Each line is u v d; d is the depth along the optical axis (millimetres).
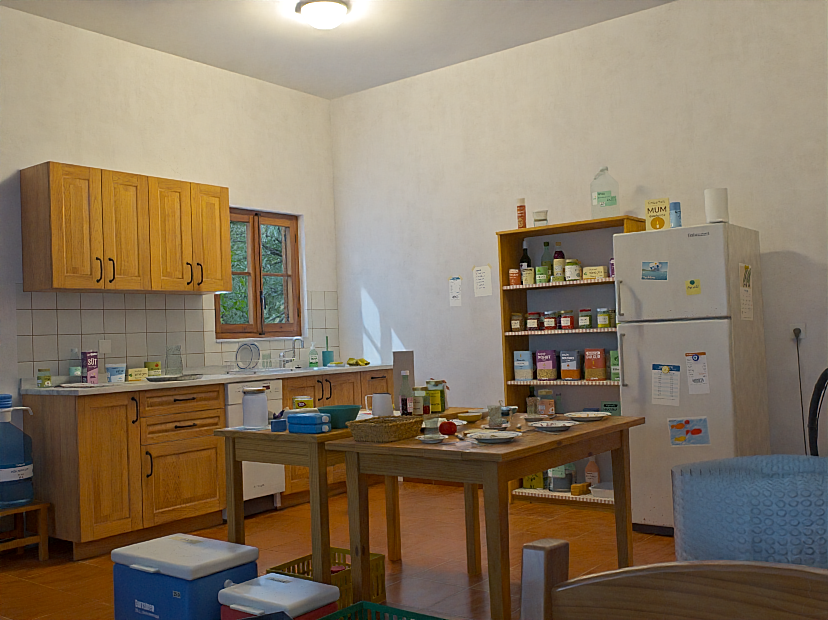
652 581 673
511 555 4108
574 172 5452
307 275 6510
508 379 5410
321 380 5755
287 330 6392
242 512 3354
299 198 6484
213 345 5756
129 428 4560
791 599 616
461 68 6007
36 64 4848
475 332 5935
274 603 2592
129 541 4596
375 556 3523
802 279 4594
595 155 5359
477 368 5925
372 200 6534
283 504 5506
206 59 5728
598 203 5058
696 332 4230
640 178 5172
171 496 4752
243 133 6067
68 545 4696
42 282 4580
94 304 5063
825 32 4520
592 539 4358
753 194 4754
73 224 4628
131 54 5356
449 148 6074
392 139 6407
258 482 5233
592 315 5350
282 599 2623
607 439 3234
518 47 5713
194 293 5489
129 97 5328
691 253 4245
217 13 4940
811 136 4565
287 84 6357
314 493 3045
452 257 6058
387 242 6439
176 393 4812
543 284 5221
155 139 5467
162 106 5523
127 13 4886
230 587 2775
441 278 6120
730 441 4126
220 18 5018
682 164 5008
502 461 2515
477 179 5923
